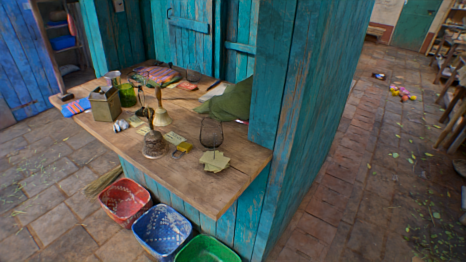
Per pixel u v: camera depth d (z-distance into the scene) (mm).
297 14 570
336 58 910
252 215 1085
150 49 1587
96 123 957
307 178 1496
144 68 1353
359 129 2636
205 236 1396
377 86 3711
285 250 1467
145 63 1548
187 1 2214
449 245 1476
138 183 1773
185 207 1469
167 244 1480
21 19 2248
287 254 1444
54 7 3492
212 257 1422
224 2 2018
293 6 567
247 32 2073
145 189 1633
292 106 706
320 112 1013
